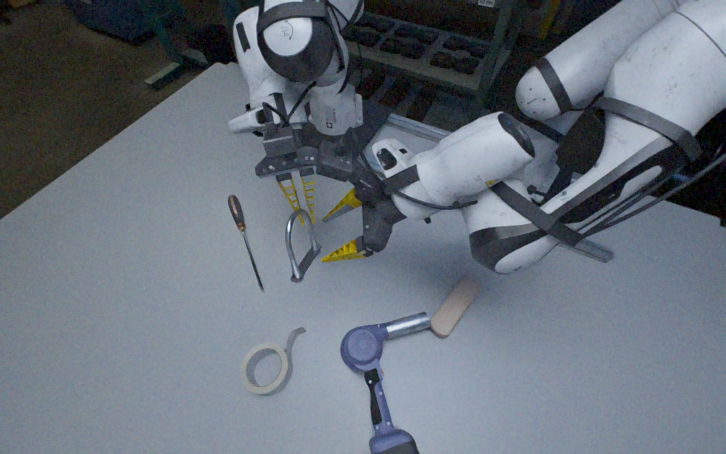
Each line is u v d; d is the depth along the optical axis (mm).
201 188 977
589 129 2061
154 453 614
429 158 419
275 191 961
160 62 2663
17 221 930
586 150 1961
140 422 643
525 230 386
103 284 812
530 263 414
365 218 488
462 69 1587
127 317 763
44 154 2097
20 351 727
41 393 678
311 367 689
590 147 1974
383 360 692
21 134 2215
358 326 687
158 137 1111
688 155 319
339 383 670
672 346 689
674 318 721
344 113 992
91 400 668
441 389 658
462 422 626
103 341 734
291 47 398
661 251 812
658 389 646
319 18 398
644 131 315
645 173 327
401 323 685
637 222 861
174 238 881
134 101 2380
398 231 870
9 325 761
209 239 876
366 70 2296
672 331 706
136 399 666
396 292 775
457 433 616
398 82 2122
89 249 870
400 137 1072
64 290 806
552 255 816
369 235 466
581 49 528
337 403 650
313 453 606
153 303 780
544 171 798
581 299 752
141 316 763
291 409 647
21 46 2883
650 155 313
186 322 752
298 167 571
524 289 769
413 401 648
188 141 1095
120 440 628
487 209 426
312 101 995
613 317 727
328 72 474
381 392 611
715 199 1393
